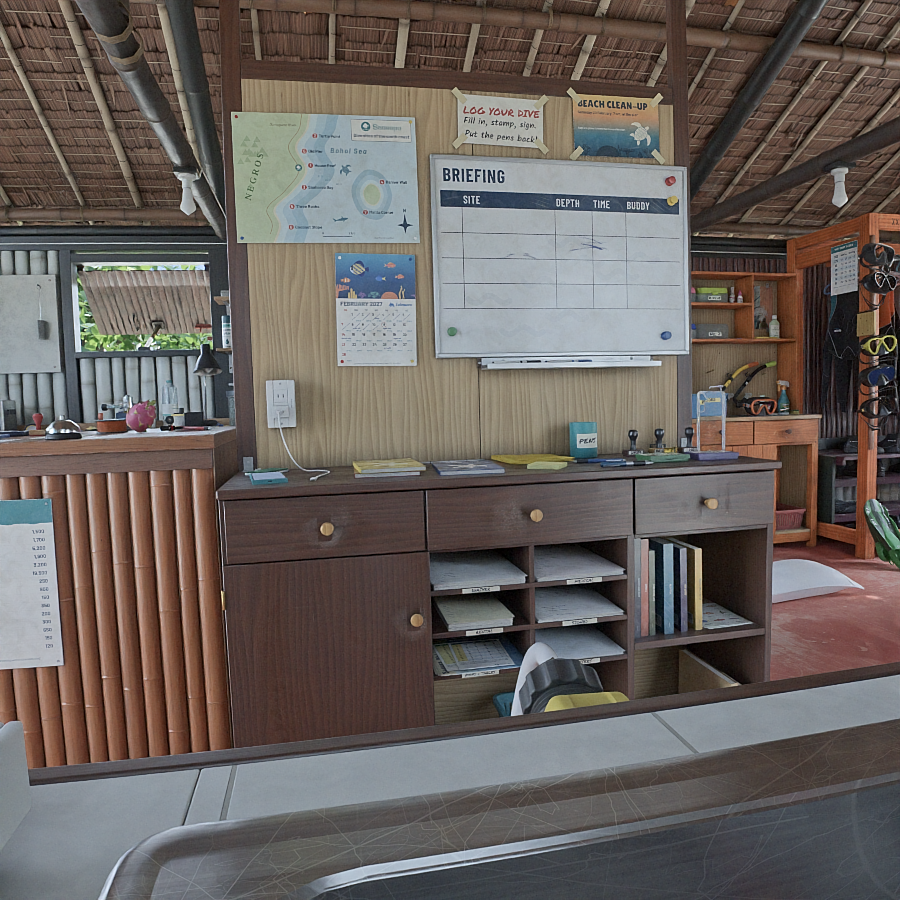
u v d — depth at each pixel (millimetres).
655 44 3112
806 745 278
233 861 219
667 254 1868
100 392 3673
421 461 1785
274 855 222
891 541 3621
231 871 214
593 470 1468
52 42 2768
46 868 219
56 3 2615
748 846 241
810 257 4158
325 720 1394
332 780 272
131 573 1623
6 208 3534
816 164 2810
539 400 1837
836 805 248
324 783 270
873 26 3118
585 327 1835
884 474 4348
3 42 2710
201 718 1676
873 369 3653
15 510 1549
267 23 2817
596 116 1807
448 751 292
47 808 253
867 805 251
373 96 1694
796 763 267
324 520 1364
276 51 2978
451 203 1740
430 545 1411
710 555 1831
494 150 1764
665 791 252
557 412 1849
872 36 3176
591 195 1813
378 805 247
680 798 247
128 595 1620
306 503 1355
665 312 1879
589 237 1820
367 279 1718
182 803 257
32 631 1574
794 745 278
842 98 3494
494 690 1860
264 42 2899
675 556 1609
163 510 1620
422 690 1430
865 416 3723
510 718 319
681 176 1860
